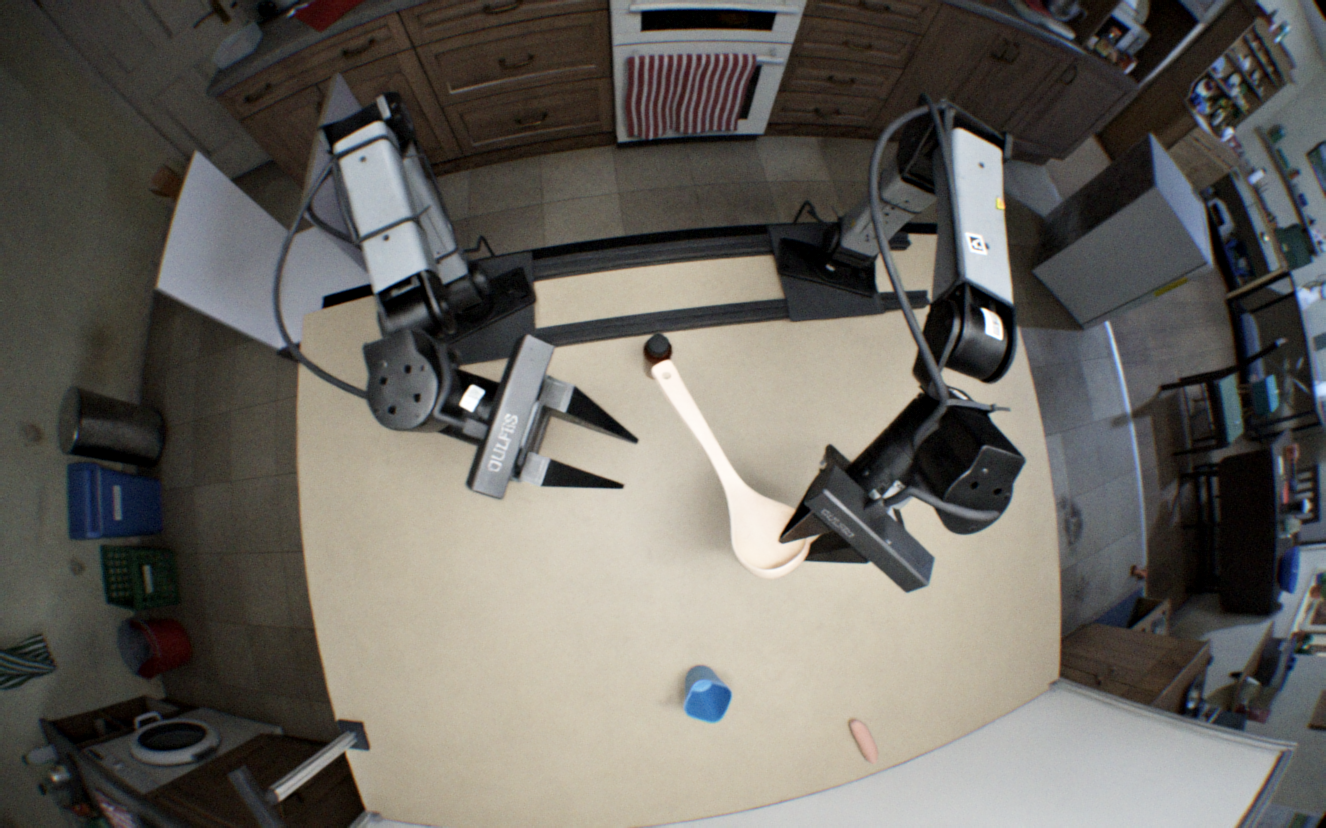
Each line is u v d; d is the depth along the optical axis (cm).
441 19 94.6
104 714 74.9
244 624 136.4
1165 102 128.6
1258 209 122.3
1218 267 193.8
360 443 74.7
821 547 42.9
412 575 71.1
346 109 94.0
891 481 35.4
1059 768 44.3
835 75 135.9
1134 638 107.4
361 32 88.7
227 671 131.5
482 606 70.8
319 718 131.8
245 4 71.7
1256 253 153.9
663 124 146.2
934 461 29.7
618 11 103.1
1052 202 183.0
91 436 100.4
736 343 79.5
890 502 30.3
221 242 102.3
